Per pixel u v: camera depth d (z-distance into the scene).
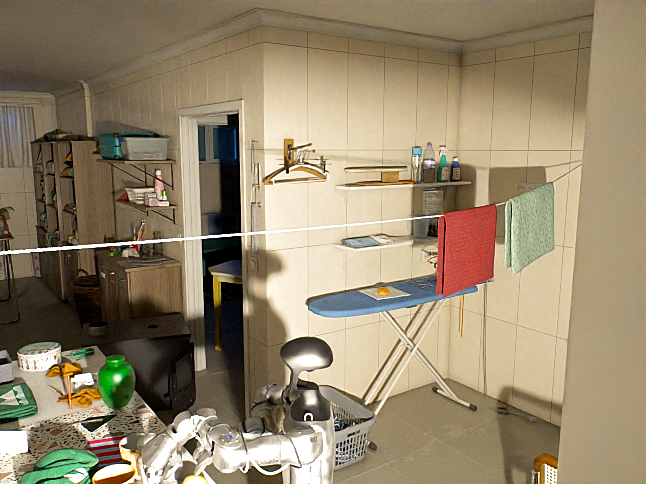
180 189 4.379
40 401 2.267
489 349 4.128
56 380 2.473
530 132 3.679
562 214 3.547
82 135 6.748
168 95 4.438
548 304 3.690
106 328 3.887
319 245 3.589
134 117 5.198
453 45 3.986
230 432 1.305
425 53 3.878
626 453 0.081
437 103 4.011
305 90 3.368
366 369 3.977
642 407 0.078
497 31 3.647
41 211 7.767
